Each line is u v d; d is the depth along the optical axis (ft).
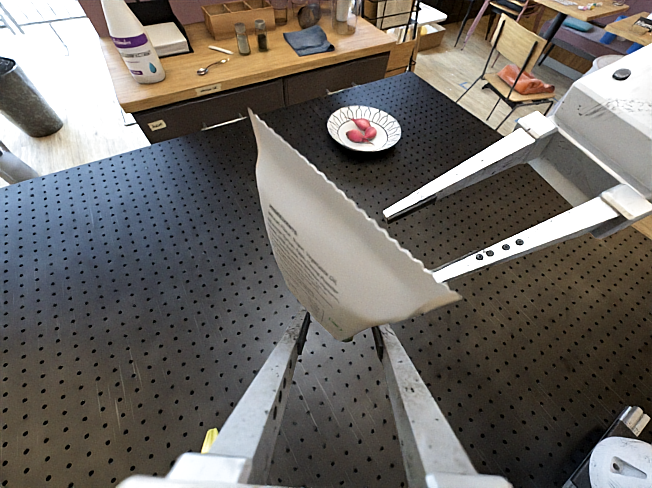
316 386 1.397
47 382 1.341
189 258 1.752
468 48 10.250
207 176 2.151
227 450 0.195
